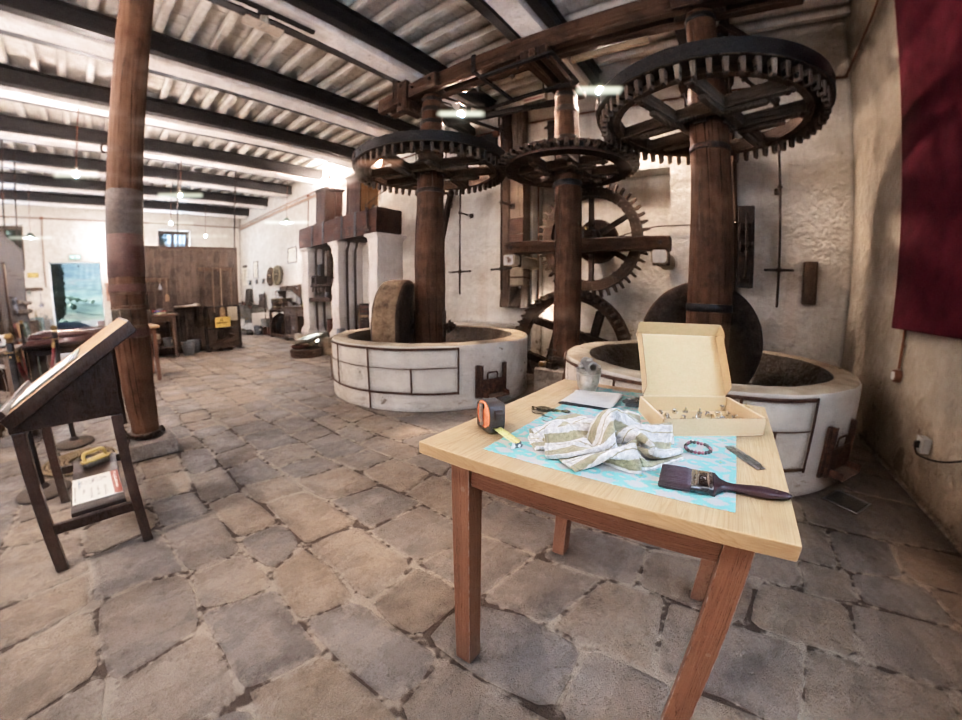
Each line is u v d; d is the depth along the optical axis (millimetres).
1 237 3400
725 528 456
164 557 1212
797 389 1652
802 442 1614
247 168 6560
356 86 4404
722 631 503
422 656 939
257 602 1077
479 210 5453
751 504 506
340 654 921
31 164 4468
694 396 984
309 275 6905
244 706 715
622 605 1119
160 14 2518
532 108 4052
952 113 1165
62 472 1428
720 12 2131
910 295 1649
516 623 1071
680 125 2438
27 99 2880
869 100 2175
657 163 3858
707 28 2128
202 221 10267
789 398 1591
